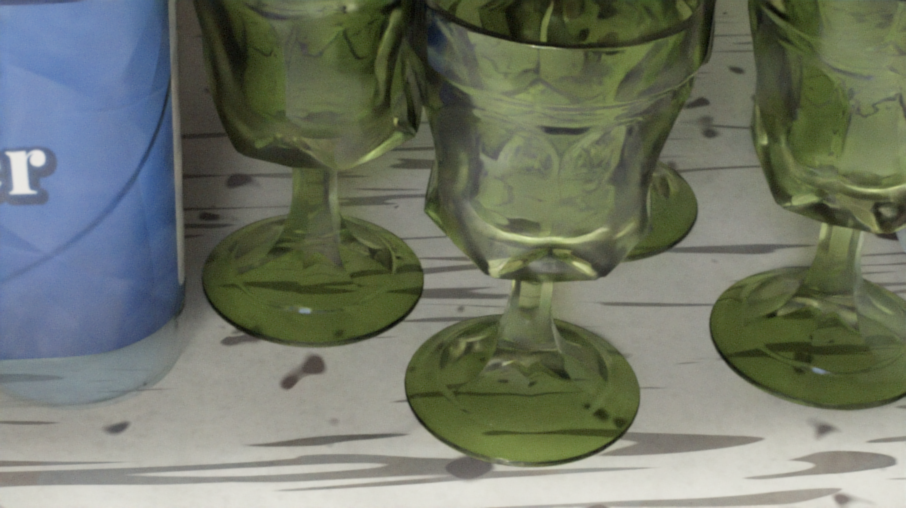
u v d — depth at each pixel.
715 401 0.629
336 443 0.605
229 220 0.695
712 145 0.748
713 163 0.738
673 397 0.630
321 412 0.616
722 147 0.747
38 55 0.532
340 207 0.704
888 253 0.698
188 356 0.635
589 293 0.671
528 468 0.600
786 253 0.695
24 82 0.536
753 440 0.615
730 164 0.738
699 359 0.646
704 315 0.664
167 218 0.588
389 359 0.638
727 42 0.811
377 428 0.611
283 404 0.618
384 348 0.642
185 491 0.585
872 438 0.618
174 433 0.605
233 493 0.585
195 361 0.633
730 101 0.774
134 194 0.570
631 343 0.651
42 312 0.581
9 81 0.536
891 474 0.605
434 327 0.652
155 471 0.591
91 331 0.589
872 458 0.611
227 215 0.697
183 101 0.755
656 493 0.594
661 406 0.626
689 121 0.761
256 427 0.609
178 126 0.582
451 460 0.601
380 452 0.603
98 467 0.591
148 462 0.594
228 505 0.581
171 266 0.599
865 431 0.621
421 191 0.715
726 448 0.611
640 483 0.597
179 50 0.785
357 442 0.606
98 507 0.578
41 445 0.598
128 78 0.547
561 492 0.592
